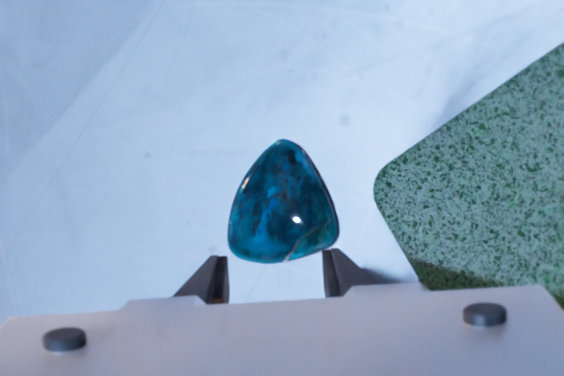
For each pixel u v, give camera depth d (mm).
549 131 284
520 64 321
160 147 365
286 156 342
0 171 388
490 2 326
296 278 343
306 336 170
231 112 356
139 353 167
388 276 332
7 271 384
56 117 381
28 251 382
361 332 170
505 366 154
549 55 286
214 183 356
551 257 282
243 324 176
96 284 370
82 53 379
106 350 169
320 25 346
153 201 364
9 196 386
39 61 385
